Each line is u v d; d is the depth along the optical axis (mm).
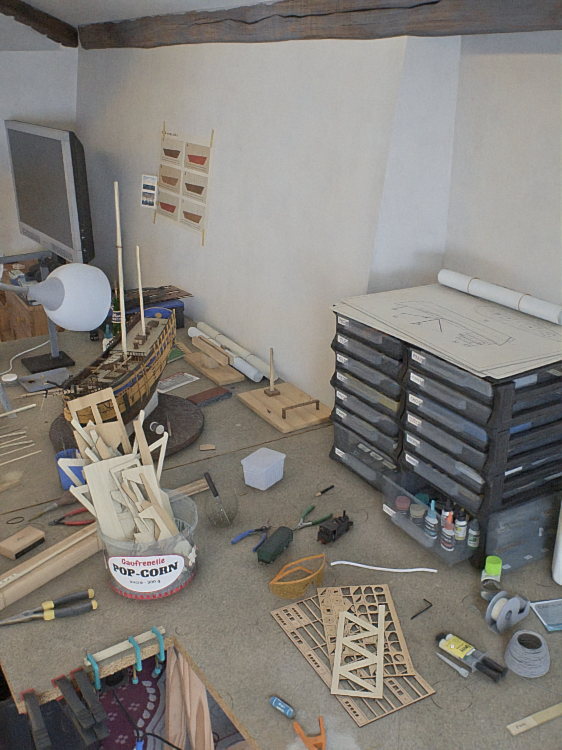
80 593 1588
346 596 1593
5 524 1857
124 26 3737
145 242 3782
